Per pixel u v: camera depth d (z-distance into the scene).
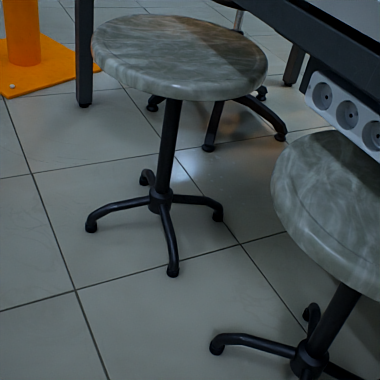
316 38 0.565
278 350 0.905
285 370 0.978
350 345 1.053
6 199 1.249
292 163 0.661
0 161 1.371
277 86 2.081
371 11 0.483
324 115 0.641
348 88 0.607
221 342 0.950
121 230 1.225
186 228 1.270
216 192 1.414
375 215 0.598
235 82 0.841
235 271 1.174
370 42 0.521
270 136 1.726
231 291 1.122
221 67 0.887
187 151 1.564
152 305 1.055
